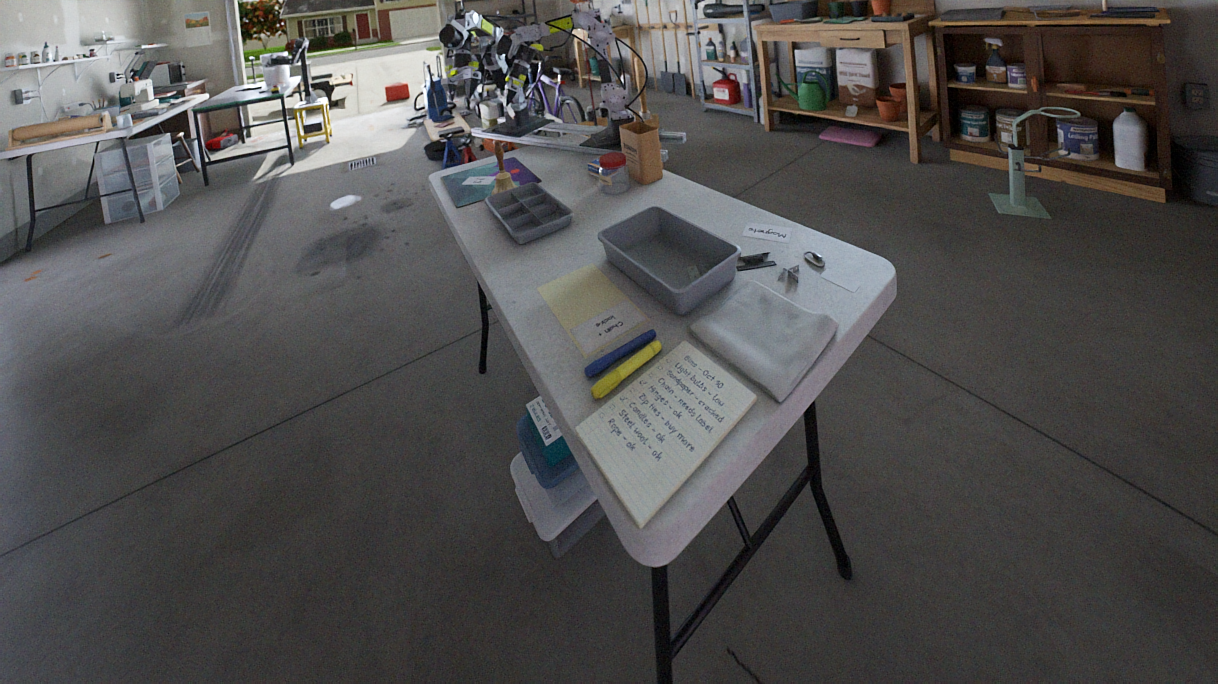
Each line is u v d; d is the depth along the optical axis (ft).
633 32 18.370
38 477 3.263
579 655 2.103
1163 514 2.222
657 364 1.741
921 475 2.738
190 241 7.725
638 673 2.007
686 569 2.442
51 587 2.501
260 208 9.143
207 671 2.107
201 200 9.843
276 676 2.084
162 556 2.683
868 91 9.299
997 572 2.153
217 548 2.731
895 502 2.609
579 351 1.894
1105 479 2.462
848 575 2.259
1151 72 5.548
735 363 1.682
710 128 11.727
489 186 4.007
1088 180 5.772
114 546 2.745
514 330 2.077
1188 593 1.895
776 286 2.149
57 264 7.074
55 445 3.565
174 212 9.198
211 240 7.725
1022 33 6.308
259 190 10.278
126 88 10.666
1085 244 4.666
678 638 1.681
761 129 11.001
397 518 2.905
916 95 7.652
